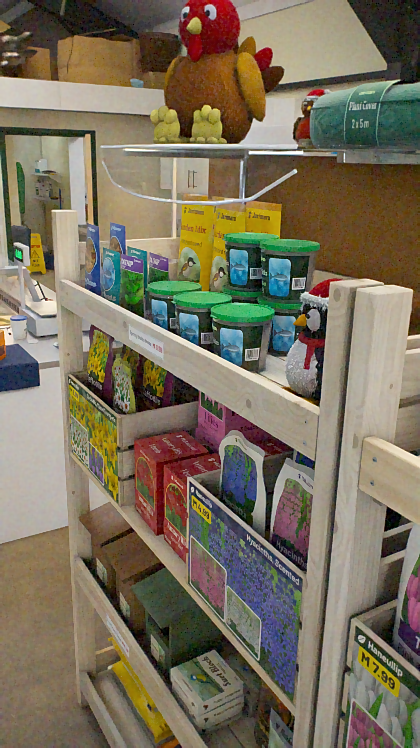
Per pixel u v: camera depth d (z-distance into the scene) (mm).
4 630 2610
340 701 951
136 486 1595
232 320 1147
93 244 1691
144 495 1551
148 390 1713
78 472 1981
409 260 1306
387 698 850
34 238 10257
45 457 3178
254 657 1145
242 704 1525
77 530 2038
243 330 1152
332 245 1497
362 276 1427
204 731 1487
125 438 1584
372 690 875
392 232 1334
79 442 1852
